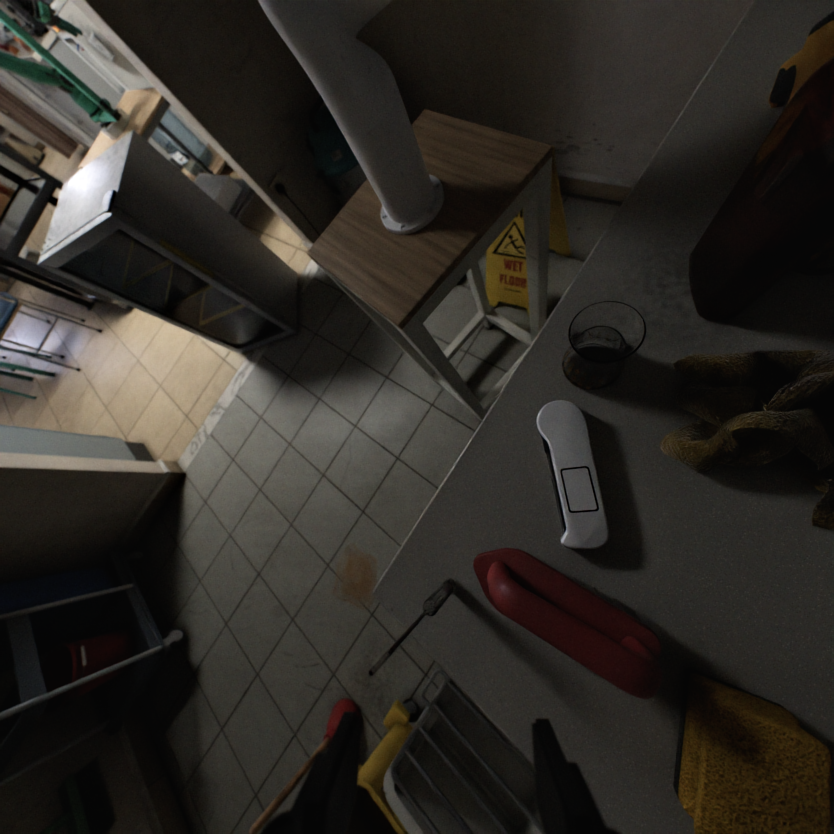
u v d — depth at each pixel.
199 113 1.155
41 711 1.054
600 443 0.316
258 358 1.855
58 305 3.146
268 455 1.635
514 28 0.983
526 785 0.763
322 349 1.686
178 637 1.493
